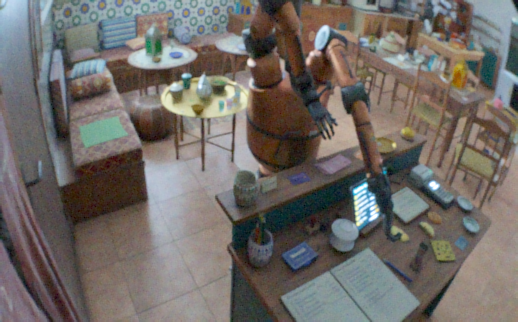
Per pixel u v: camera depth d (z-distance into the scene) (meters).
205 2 4.670
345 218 1.290
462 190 2.926
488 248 2.277
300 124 1.342
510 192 2.984
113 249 2.048
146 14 4.233
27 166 0.975
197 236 2.228
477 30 6.530
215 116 2.490
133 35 4.199
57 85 2.272
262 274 1.067
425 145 3.589
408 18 6.544
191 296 1.848
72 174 2.095
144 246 2.104
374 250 1.183
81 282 1.801
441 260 1.145
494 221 2.562
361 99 1.143
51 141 1.922
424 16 5.798
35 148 1.226
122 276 1.892
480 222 1.341
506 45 5.802
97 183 2.148
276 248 1.162
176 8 4.468
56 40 3.659
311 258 1.116
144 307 1.747
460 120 4.405
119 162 2.186
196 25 4.780
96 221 2.225
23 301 0.414
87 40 3.843
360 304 0.976
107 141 2.239
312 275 1.077
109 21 3.910
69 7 3.554
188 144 2.920
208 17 4.822
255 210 1.102
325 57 1.355
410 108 3.217
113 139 2.265
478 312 1.778
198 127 3.406
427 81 3.083
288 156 1.416
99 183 2.158
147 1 4.172
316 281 1.042
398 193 1.452
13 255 0.560
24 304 0.415
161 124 3.054
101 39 4.056
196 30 4.822
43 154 1.459
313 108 1.081
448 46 4.715
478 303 1.841
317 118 1.058
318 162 1.365
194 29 4.795
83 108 2.625
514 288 1.894
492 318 1.714
